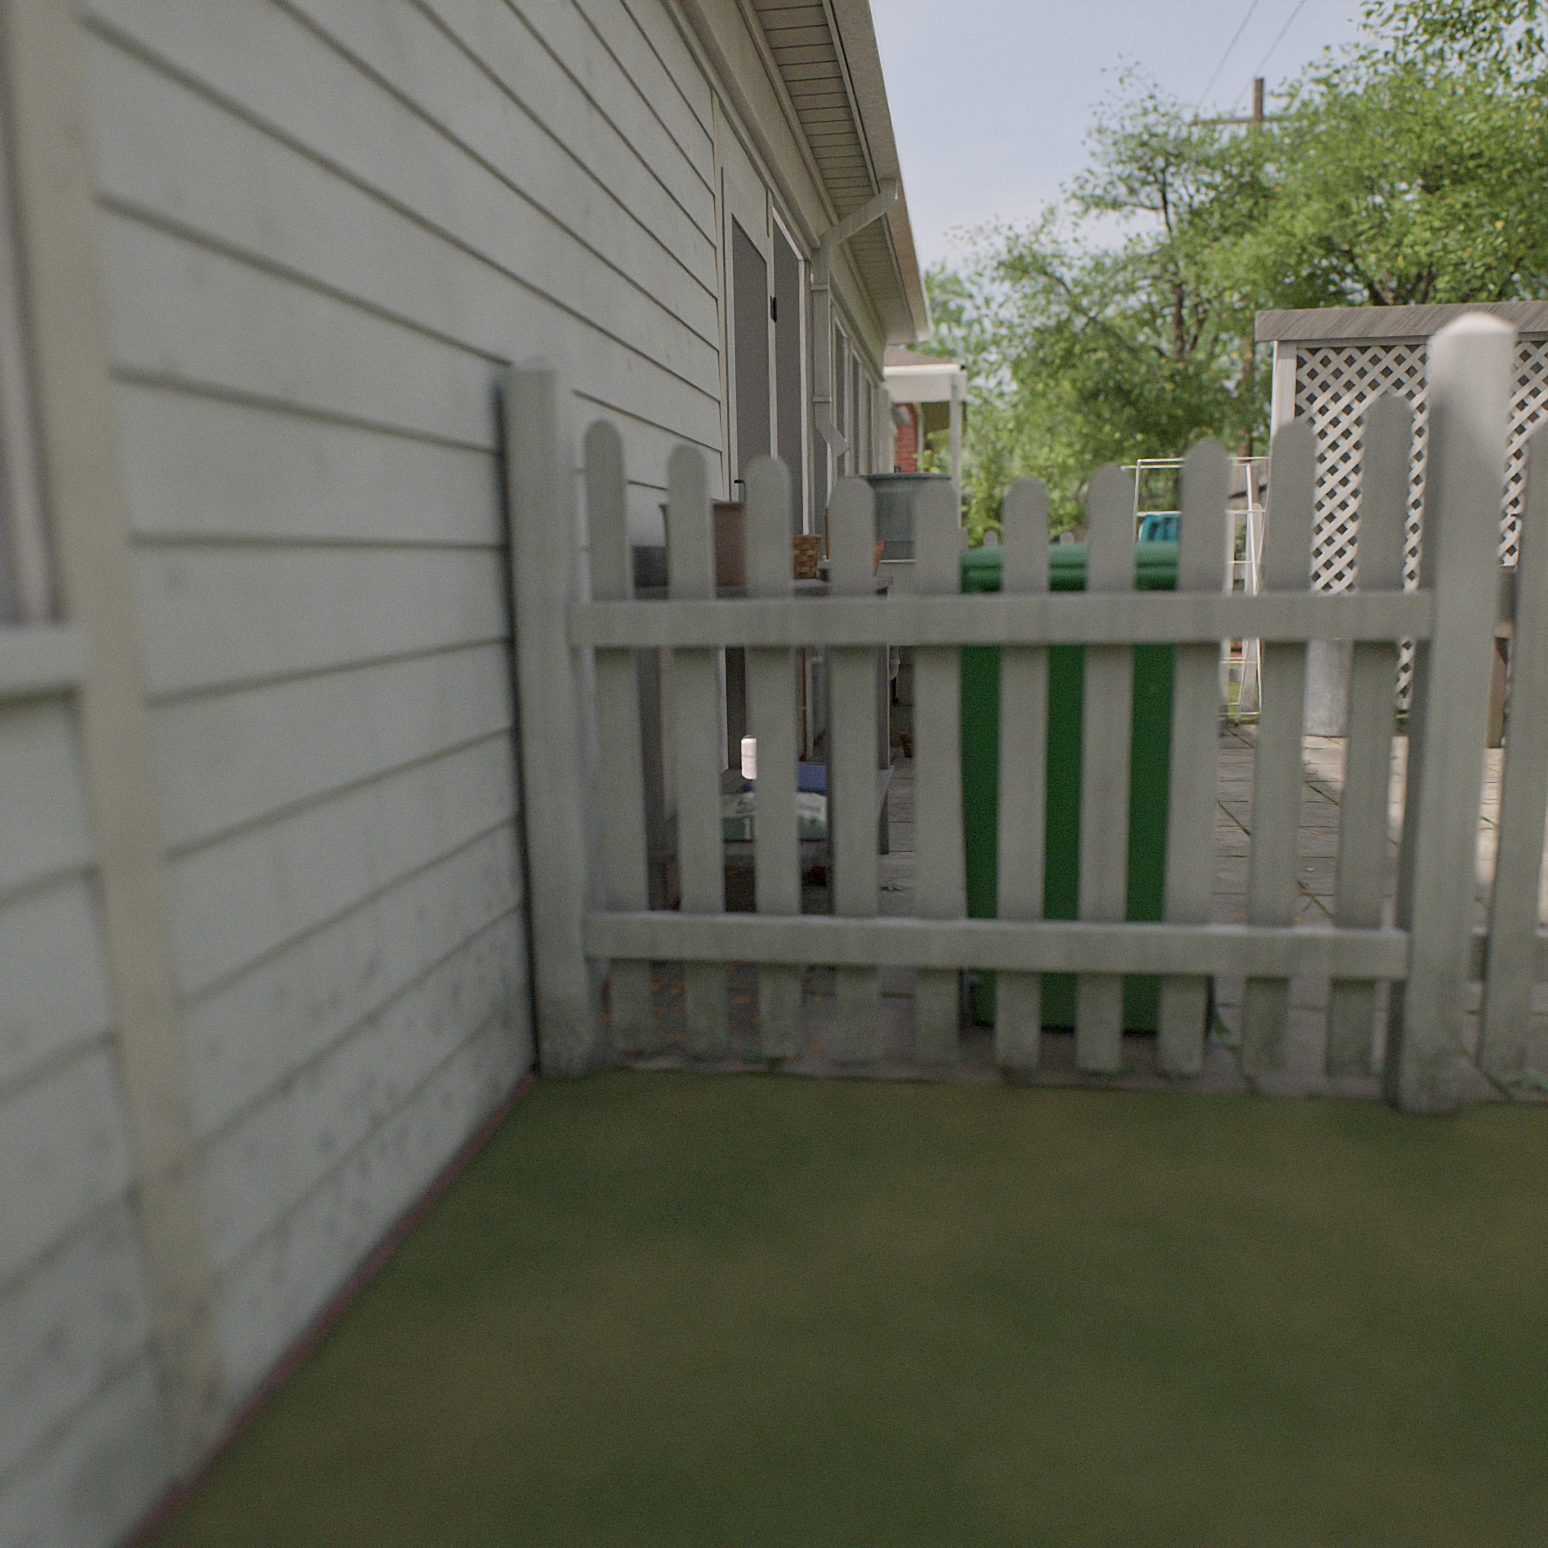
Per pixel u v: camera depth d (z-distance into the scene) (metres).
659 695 2.654
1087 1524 1.114
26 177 0.969
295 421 1.386
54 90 0.997
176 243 1.170
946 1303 1.459
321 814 1.451
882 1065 2.153
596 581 2.010
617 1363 1.360
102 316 1.061
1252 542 5.914
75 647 1.007
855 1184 1.746
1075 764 2.166
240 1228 1.279
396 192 1.608
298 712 1.397
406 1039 1.668
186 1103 1.188
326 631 1.450
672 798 3.166
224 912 1.255
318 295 1.432
